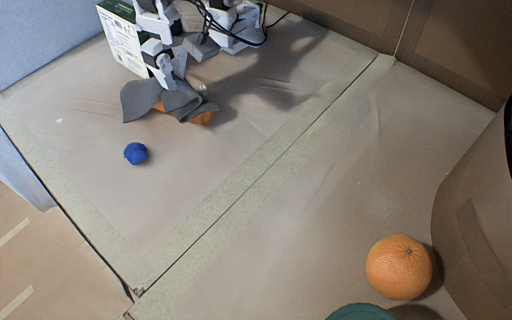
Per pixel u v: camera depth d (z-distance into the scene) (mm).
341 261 399
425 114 554
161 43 444
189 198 454
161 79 495
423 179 472
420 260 323
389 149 506
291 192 460
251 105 563
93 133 527
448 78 591
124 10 521
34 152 502
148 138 519
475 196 324
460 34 522
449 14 513
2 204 1451
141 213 439
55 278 1245
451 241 361
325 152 502
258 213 440
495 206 288
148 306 364
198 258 402
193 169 483
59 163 489
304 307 366
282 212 441
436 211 419
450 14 512
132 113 540
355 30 668
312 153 500
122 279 386
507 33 469
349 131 528
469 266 328
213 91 584
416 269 318
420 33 573
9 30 553
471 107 567
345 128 532
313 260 401
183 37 409
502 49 489
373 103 568
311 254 406
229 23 562
